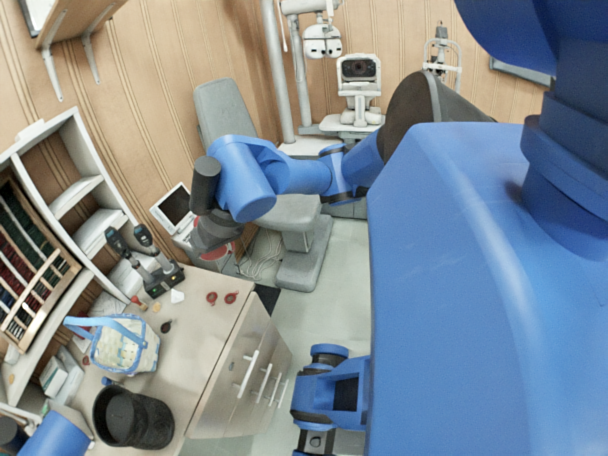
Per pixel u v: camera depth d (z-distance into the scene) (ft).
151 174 2.926
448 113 0.578
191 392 1.321
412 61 4.416
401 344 0.218
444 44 2.753
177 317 1.863
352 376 1.396
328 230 5.882
